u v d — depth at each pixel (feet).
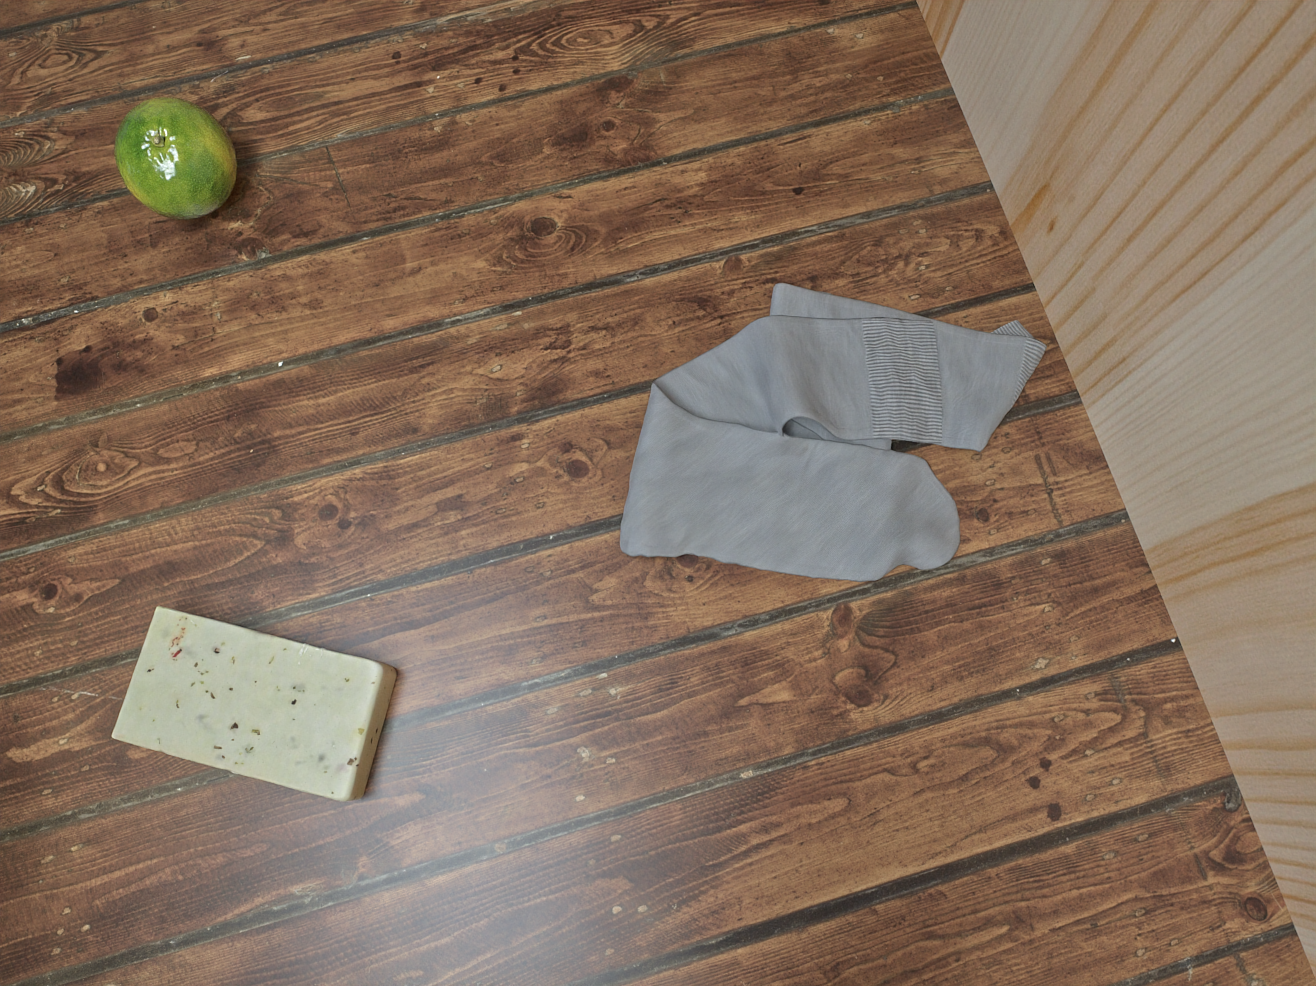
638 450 1.577
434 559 1.560
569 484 1.597
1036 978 1.382
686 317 1.684
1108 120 1.379
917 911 1.408
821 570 1.546
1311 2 0.993
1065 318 1.627
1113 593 1.543
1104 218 1.447
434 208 1.748
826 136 1.791
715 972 1.386
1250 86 1.103
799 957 1.391
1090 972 1.385
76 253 1.723
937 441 1.604
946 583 1.548
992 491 1.593
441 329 1.678
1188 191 1.250
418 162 1.776
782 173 1.768
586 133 1.793
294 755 1.398
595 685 1.503
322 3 1.881
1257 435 1.234
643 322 1.681
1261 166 1.116
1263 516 1.259
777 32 1.860
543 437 1.620
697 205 1.749
